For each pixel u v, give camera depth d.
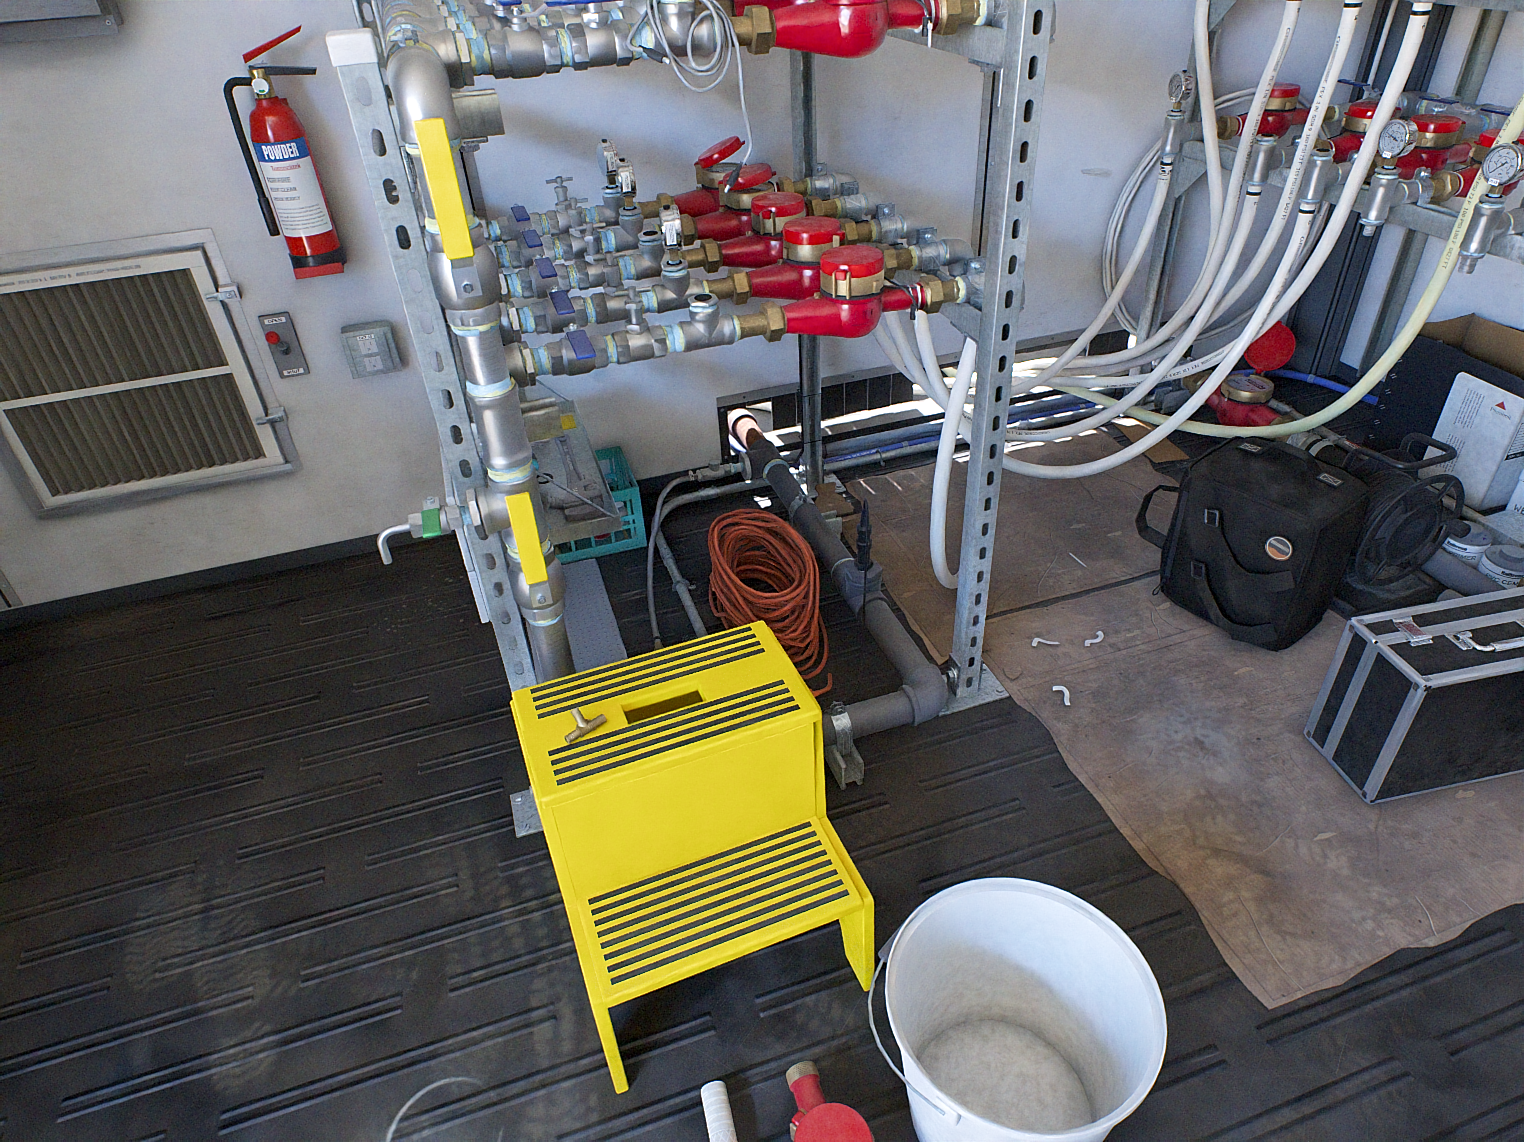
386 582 2.286
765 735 1.266
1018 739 1.786
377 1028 1.388
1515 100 2.288
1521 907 1.461
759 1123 1.259
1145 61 2.349
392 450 2.275
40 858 1.665
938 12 1.238
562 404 2.139
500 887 1.574
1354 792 1.647
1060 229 2.531
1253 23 2.386
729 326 1.384
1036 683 1.902
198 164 1.841
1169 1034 1.329
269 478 2.218
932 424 2.700
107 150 1.784
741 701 1.299
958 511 2.417
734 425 2.636
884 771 1.738
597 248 1.605
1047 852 1.581
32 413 1.966
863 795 1.695
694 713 1.287
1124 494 2.445
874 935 1.472
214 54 1.757
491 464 1.196
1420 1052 1.294
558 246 1.736
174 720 1.932
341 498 2.300
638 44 1.147
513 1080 1.318
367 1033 1.382
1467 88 2.346
